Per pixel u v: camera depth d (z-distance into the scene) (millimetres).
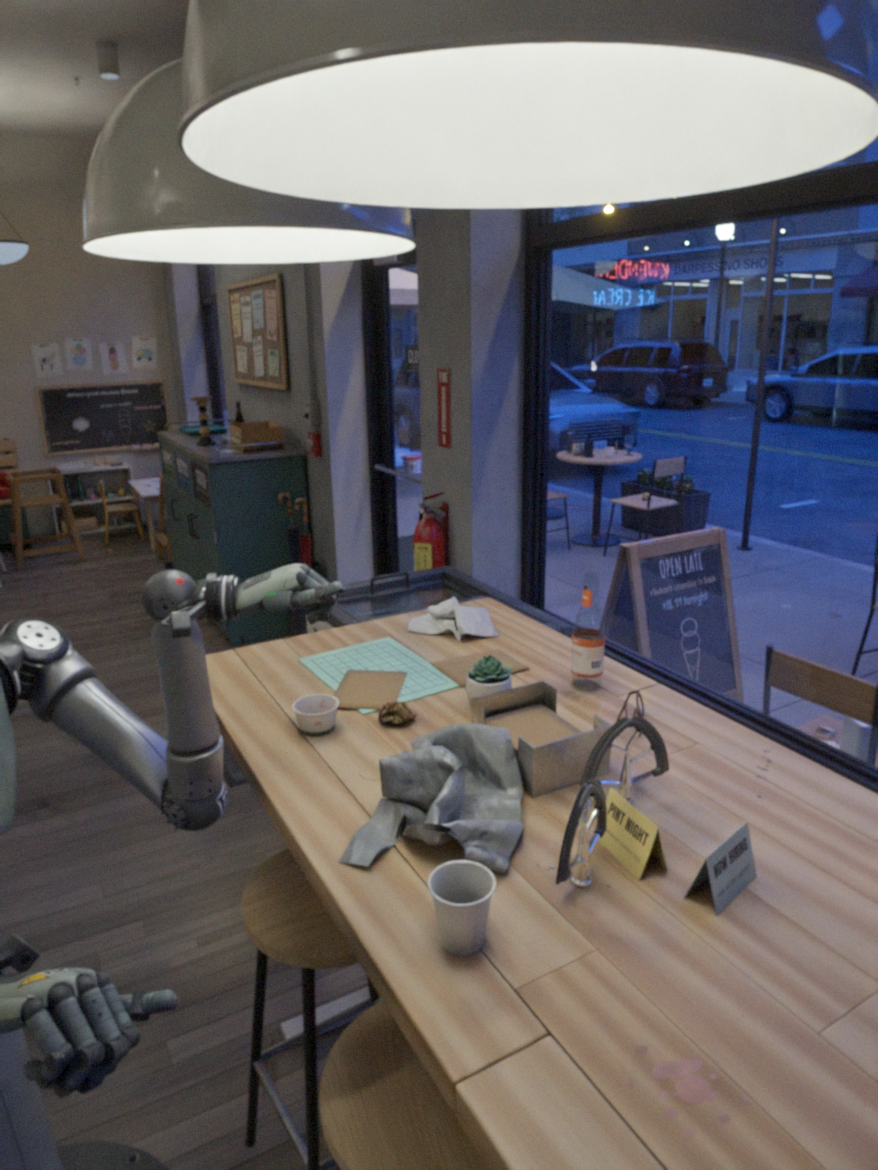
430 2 397
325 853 1024
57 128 6049
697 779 1179
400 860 1009
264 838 2769
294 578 1003
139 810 2938
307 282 3988
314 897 1390
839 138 654
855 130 624
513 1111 672
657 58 800
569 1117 665
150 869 2606
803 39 422
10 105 5389
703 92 788
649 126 842
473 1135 679
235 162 730
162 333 7154
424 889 955
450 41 396
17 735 3506
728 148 791
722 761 1227
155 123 1078
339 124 829
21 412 6746
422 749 1084
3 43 4240
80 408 6952
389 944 867
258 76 448
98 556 6420
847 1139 635
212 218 1076
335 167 845
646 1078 699
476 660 1614
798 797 1127
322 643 1728
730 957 837
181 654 1023
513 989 806
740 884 936
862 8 455
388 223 1211
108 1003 561
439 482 3113
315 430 4237
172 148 1067
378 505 4280
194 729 1065
